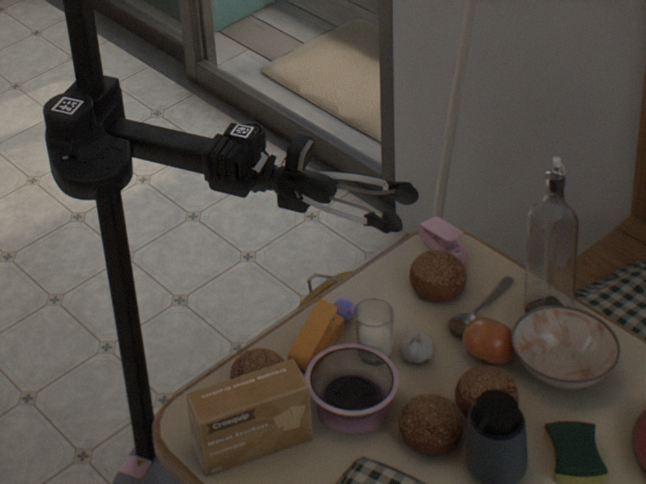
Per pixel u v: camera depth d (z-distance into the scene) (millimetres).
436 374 2057
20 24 4562
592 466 1859
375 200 3573
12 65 4341
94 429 2999
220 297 3318
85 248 3526
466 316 2143
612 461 1897
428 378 2052
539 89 2853
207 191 3681
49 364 3182
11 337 3272
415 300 2196
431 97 3154
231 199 3642
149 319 3277
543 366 2036
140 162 3825
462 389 1964
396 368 2075
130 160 2147
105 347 3211
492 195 3120
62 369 3164
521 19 2811
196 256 3456
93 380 3124
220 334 3210
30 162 3877
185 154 2149
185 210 3620
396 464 1922
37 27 4534
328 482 1906
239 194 2184
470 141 3104
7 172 3846
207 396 1916
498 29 2879
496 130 3016
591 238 2912
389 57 3290
